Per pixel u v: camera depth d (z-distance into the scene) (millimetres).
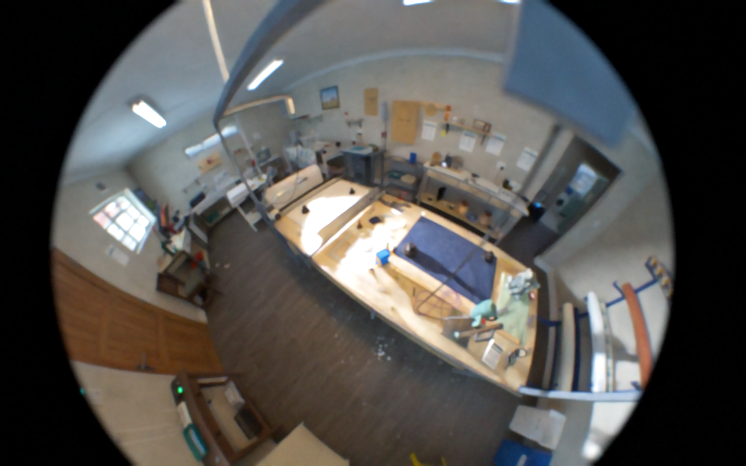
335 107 2224
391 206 1257
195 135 1517
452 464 446
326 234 1036
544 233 2152
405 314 719
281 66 1046
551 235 2105
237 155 2634
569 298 900
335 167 3663
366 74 1441
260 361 1199
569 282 987
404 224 1088
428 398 961
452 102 1203
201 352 947
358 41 739
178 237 1379
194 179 2015
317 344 1357
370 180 3085
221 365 1071
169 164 1340
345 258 951
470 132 1359
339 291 1724
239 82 178
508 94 51
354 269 897
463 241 982
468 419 735
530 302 637
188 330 981
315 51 863
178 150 1371
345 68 1464
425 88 1245
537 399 577
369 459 610
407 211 1213
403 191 2735
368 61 1236
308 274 1878
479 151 1460
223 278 1863
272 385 1053
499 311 645
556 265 1364
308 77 1829
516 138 985
